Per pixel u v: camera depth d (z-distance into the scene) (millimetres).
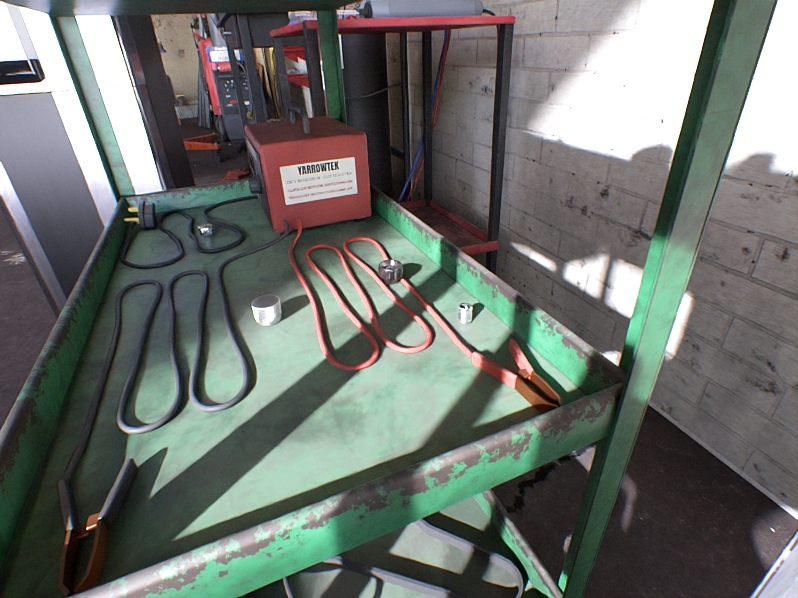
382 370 414
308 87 3245
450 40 1413
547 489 812
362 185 726
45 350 392
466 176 1513
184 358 441
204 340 468
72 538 268
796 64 607
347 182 713
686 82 752
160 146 1072
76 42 704
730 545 707
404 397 381
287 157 658
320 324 478
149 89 1061
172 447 341
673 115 787
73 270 1091
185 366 430
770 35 627
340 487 305
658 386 951
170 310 515
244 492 304
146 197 832
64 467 327
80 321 471
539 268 1251
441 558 584
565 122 1034
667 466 844
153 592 219
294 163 666
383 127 1578
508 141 1253
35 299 1540
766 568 674
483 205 1454
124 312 526
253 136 713
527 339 440
